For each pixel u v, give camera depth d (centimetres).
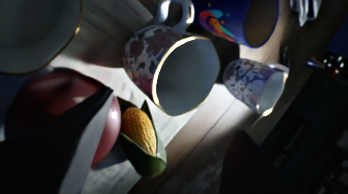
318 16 61.6
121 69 27.8
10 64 12.4
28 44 16.1
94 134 5.2
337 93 187.3
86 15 21.8
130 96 30.7
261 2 28.1
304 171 168.2
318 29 66.1
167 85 28.3
